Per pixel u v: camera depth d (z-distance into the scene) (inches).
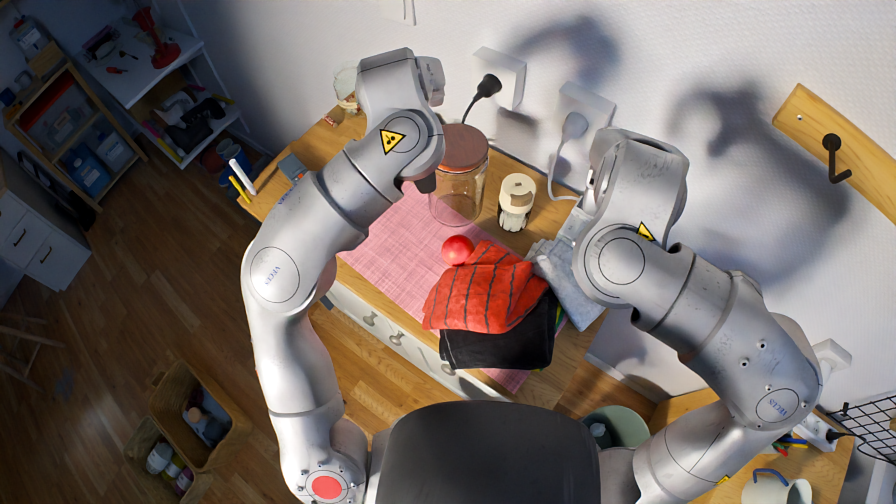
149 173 75.51
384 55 10.32
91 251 66.43
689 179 22.29
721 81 16.00
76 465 46.33
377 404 54.58
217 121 61.54
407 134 10.27
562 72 22.23
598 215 8.62
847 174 10.91
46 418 49.49
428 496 5.40
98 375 54.56
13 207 43.47
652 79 18.72
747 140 17.39
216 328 59.41
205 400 51.64
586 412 53.53
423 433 6.35
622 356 49.08
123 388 53.89
